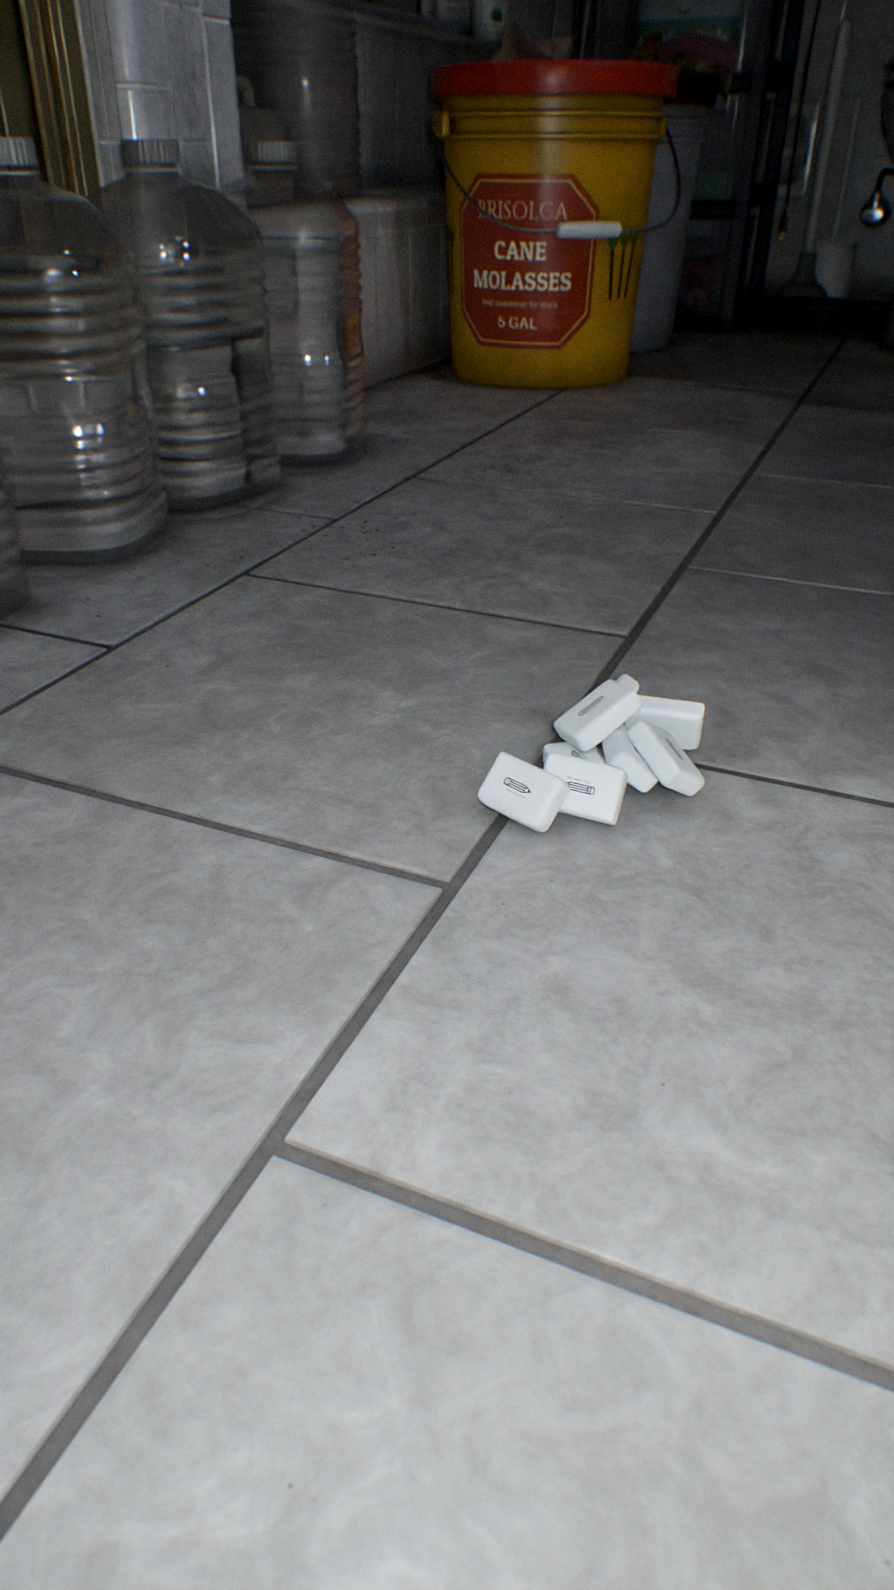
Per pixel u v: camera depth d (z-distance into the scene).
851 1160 0.346
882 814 0.527
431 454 1.150
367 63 1.680
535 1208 0.330
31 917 0.456
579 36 1.800
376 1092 0.370
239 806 0.533
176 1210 0.329
